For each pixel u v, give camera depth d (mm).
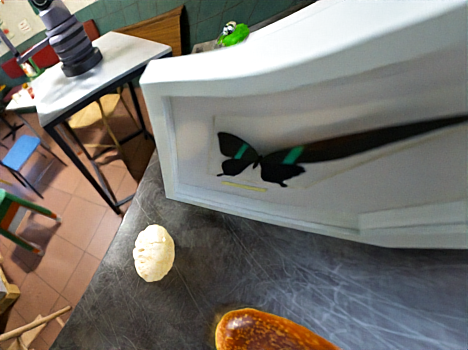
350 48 82
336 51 83
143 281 287
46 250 1575
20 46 2237
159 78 140
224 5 1031
